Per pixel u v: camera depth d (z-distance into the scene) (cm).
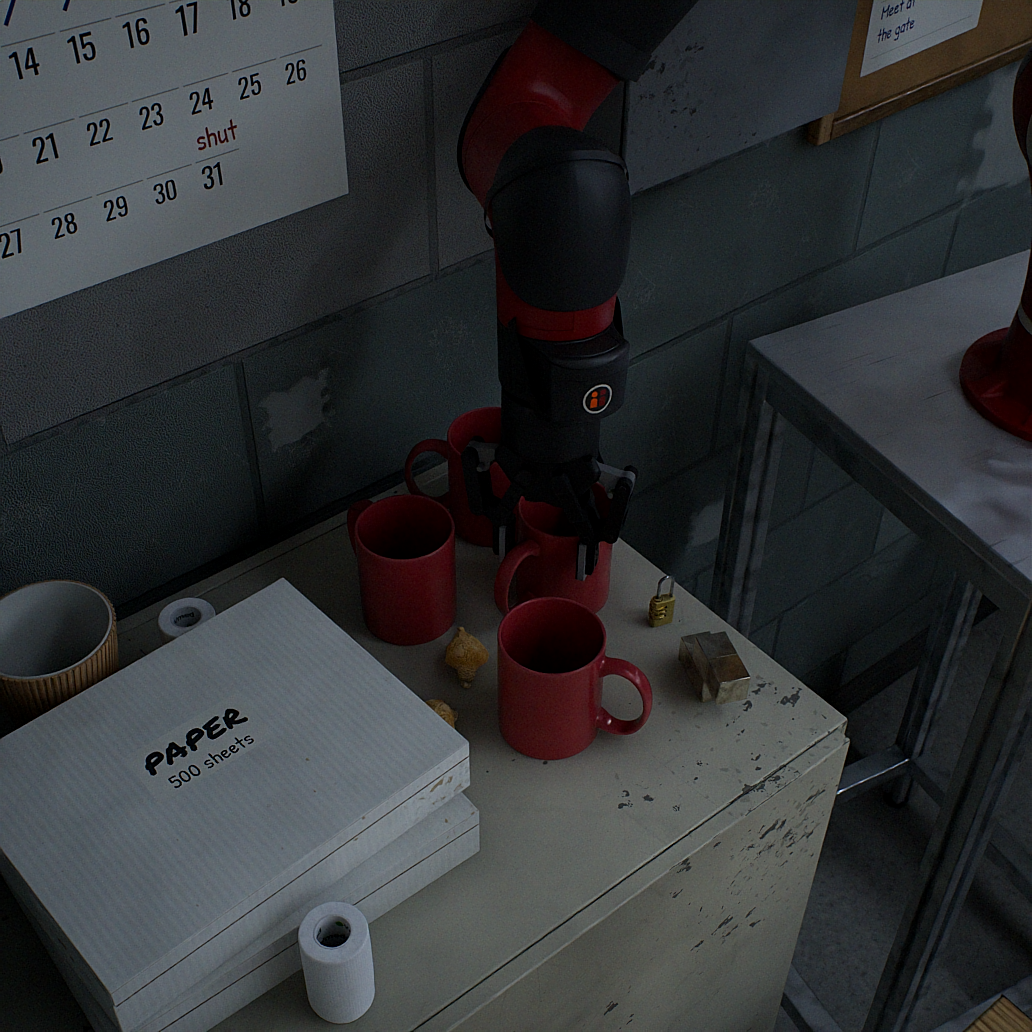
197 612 106.3
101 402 106.8
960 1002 203.4
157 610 116.5
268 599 103.3
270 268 110.0
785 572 198.3
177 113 97.1
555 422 98.2
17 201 93.1
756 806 101.6
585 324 93.5
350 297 117.1
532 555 110.6
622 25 96.3
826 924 212.8
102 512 112.8
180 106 96.9
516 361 95.5
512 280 91.9
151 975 81.4
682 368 154.1
